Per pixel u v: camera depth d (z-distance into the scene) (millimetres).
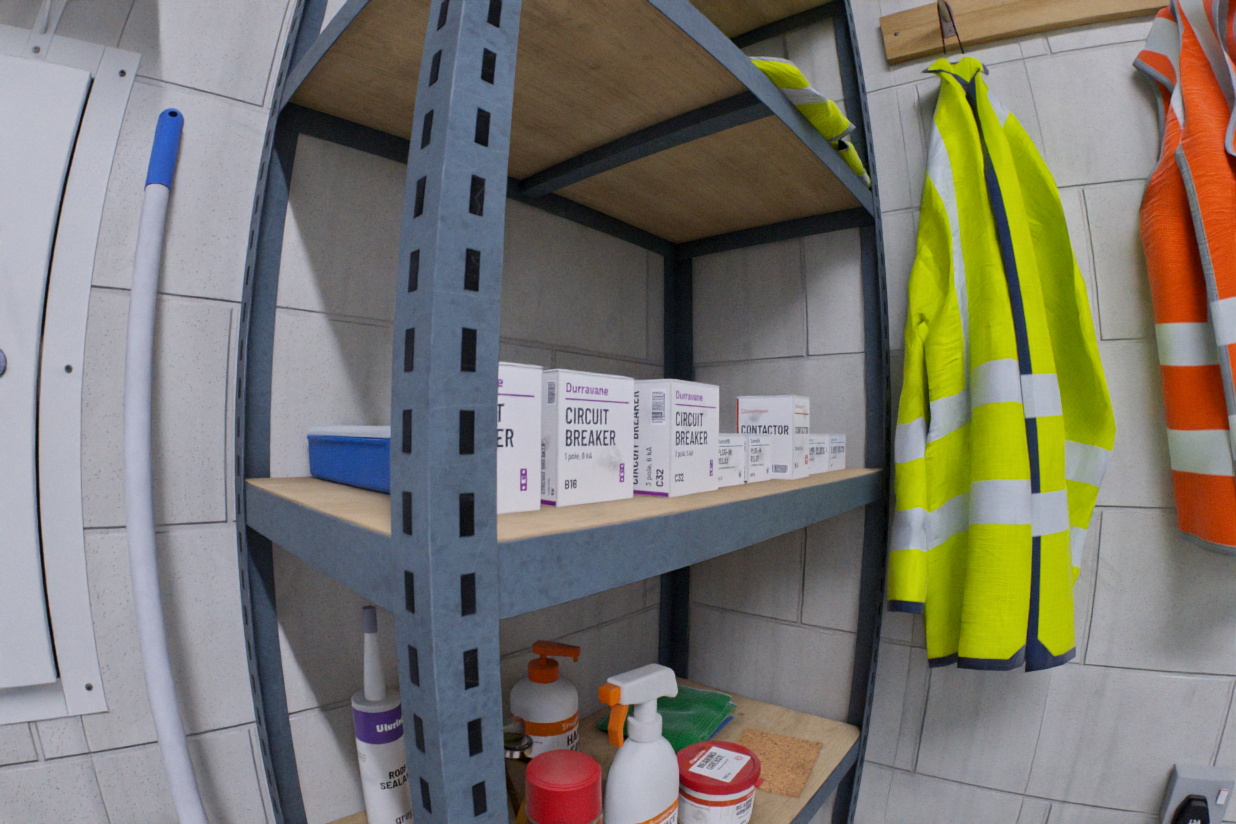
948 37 708
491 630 264
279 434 545
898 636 788
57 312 371
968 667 549
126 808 380
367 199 615
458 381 253
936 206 644
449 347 249
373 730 467
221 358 497
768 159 696
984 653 541
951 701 722
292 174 543
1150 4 492
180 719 340
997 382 578
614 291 947
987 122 612
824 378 888
